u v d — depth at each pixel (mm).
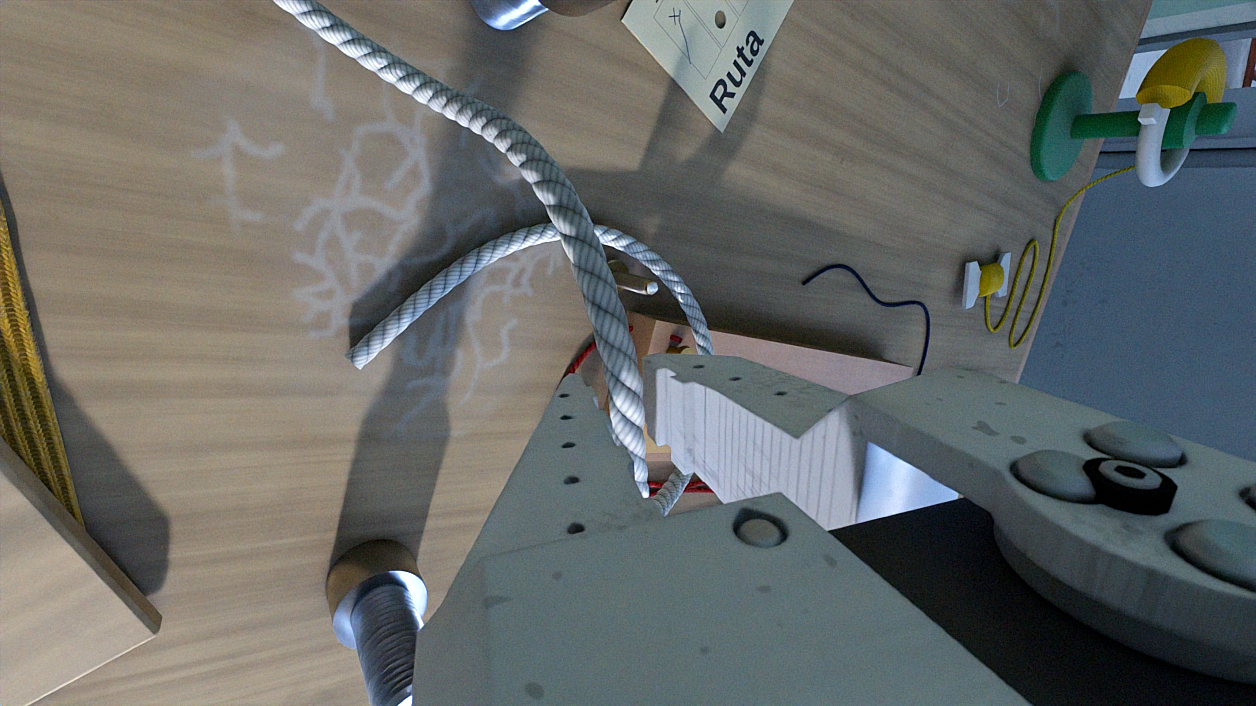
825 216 280
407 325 174
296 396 168
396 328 172
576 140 195
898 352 358
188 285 146
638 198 216
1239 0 786
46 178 126
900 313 346
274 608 182
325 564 188
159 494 156
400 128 163
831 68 253
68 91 124
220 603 173
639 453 101
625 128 204
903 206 316
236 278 151
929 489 64
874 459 58
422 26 159
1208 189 1481
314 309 164
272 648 186
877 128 283
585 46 187
